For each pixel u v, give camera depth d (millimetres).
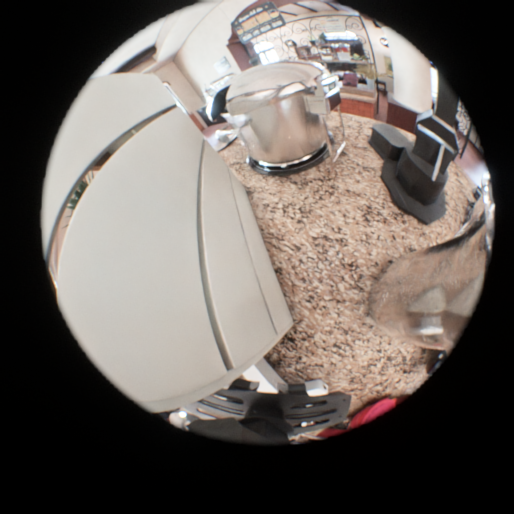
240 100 171
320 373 120
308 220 265
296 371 136
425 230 151
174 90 2759
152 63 1092
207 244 99
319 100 177
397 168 213
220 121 3773
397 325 63
